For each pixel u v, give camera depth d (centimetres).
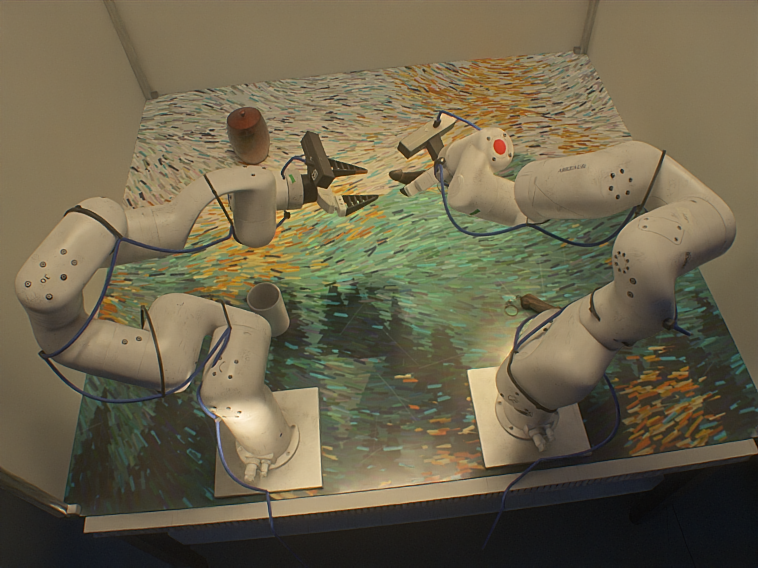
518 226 91.0
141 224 91.1
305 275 139.8
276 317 125.1
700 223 66.5
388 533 178.3
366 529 179.3
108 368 84.7
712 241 67.0
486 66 183.1
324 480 111.5
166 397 123.3
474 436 114.9
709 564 166.6
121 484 112.8
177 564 157.0
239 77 182.6
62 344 85.0
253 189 96.3
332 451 114.7
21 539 181.5
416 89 178.1
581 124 165.3
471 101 173.5
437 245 142.8
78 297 81.6
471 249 141.5
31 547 180.0
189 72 179.1
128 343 85.5
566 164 75.4
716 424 112.9
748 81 107.9
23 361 104.1
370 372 124.2
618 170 71.4
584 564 169.5
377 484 110.5
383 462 112.9
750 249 114.1
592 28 177.2
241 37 171.5
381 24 172.7
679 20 128.7
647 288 64.8
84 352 83.5
